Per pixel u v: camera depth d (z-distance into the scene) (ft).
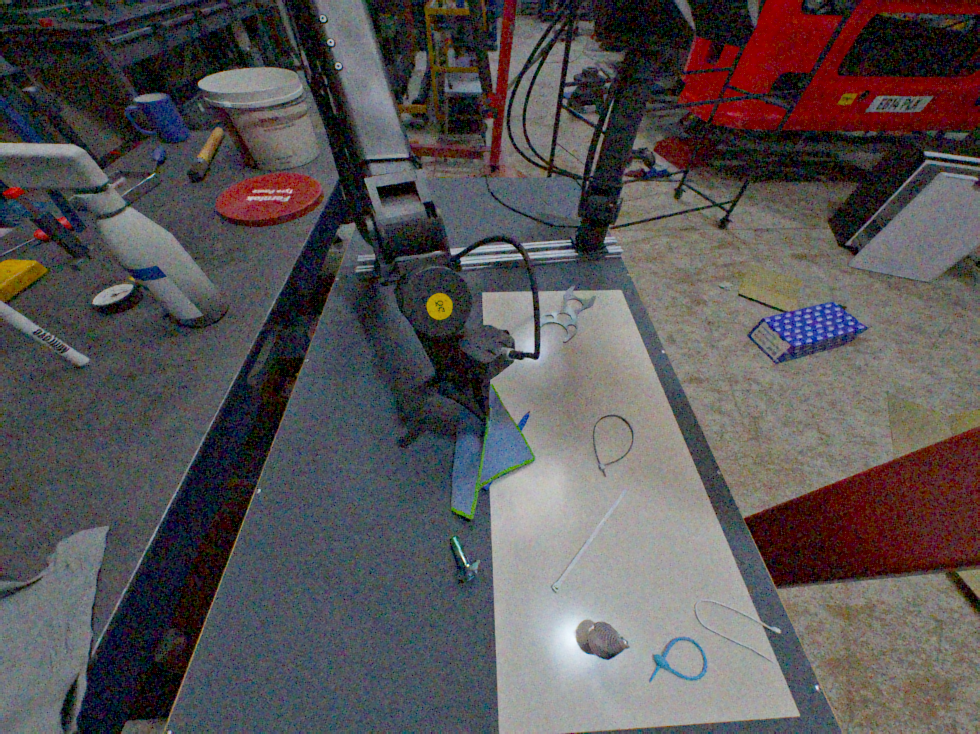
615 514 1.429
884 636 3.337
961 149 6.234
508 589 1.260
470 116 10.561
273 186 2.540
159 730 2.863
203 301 1.637
